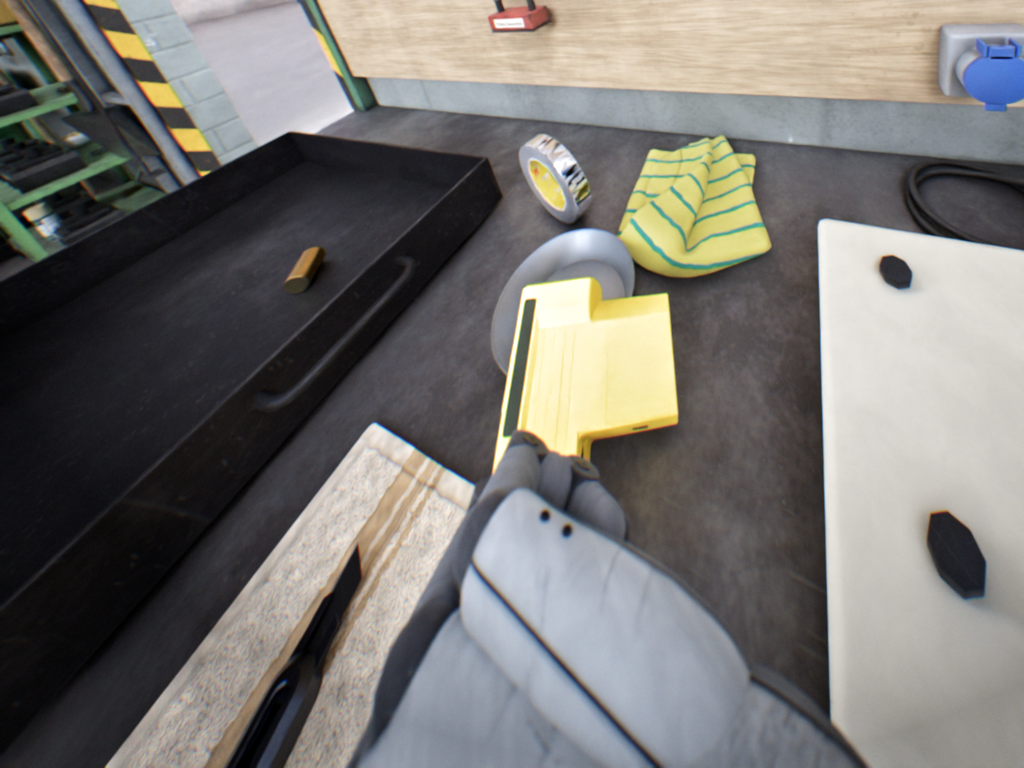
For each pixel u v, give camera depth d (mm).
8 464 333
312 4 863
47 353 432
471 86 813
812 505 247
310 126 2928
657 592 77
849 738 148
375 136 817
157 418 348
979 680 153
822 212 451
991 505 192
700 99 610
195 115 1761
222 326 426
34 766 208
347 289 365
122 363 405
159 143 1680
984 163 478
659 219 437
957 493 197
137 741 208
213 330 423
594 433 252
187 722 210
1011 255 303
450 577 91
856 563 183
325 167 703
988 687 151
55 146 1859
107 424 350
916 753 143
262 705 203
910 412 229
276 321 420
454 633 78
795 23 484
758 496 254
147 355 408
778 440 277
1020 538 182
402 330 403
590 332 283
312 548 264
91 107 1698
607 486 270
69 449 336
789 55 502
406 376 360
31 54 2052
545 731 66
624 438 293
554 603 75
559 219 508
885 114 510
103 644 243
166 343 418
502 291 426
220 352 397
